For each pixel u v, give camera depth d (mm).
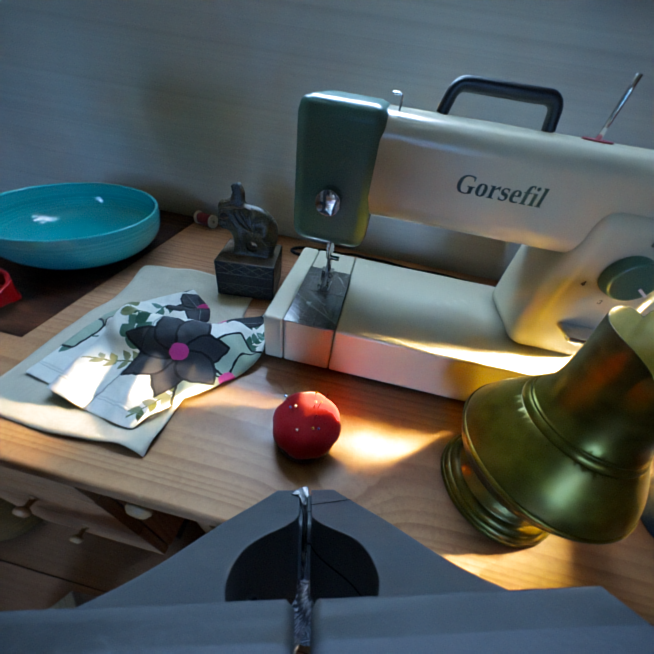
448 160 238
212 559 61
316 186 270
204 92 504
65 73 528
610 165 222
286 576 75
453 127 230
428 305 381
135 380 310
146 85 515
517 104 435
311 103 231
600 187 230
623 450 173
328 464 286
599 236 248
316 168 259
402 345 318
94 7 459
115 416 288
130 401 297
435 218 272
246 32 443
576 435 183
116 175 638
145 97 528
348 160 250
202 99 512
